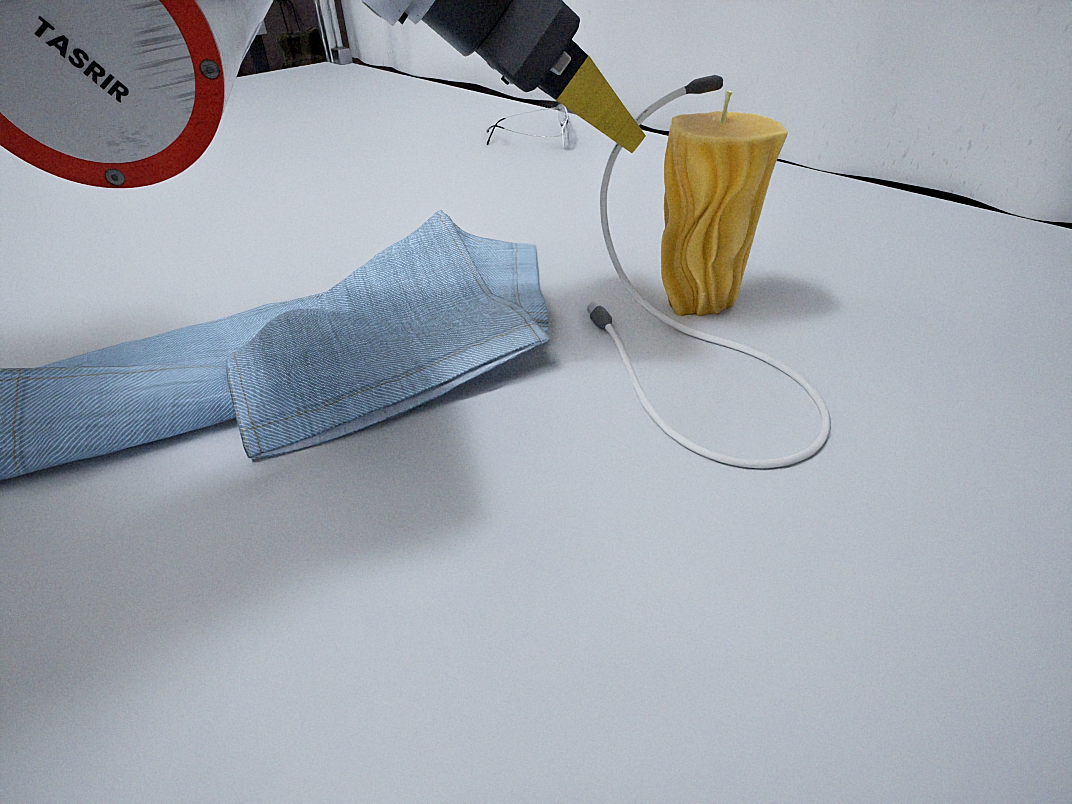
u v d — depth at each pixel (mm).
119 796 218
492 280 505
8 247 585
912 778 216
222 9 237
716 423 366
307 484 334
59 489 336
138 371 366
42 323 474
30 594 284
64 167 210
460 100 990
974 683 242
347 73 1174
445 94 1024
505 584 282
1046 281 489
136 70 201
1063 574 280
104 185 217
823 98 666
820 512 311
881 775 217
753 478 330
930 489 321
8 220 638
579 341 437
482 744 229
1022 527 301
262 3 304
